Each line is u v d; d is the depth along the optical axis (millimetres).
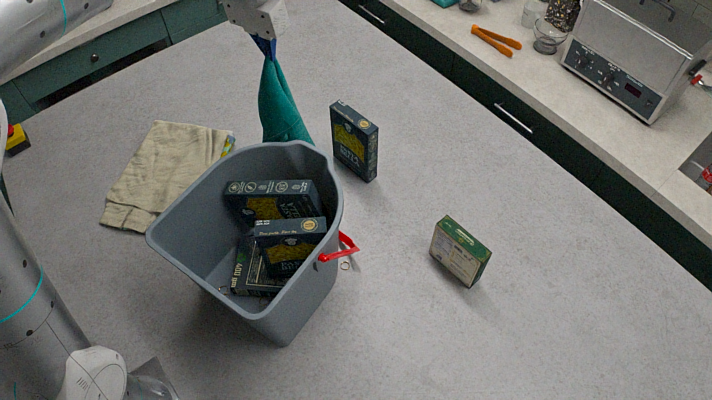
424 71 1468
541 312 1004
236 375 932
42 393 483
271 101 903
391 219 1149
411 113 1359
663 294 1020
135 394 759
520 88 1300
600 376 918
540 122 1354
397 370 938
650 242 1101
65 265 1077
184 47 1563
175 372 933
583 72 1290
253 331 987
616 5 1117
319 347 967
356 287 1045
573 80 1319
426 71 1468
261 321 775
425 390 913
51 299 461
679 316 987
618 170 1159
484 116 1351
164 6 1672
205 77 1466
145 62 1522
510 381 919
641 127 1211
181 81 1458
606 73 1222
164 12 1689
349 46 1545
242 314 737
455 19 1491
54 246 1108
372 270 1069
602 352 947
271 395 909
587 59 1255
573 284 1041
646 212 1191
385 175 1227
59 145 1309
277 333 866
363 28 1605
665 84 1096
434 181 1215
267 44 813
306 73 1467
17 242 404
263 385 921
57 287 1042
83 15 485
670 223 1140
